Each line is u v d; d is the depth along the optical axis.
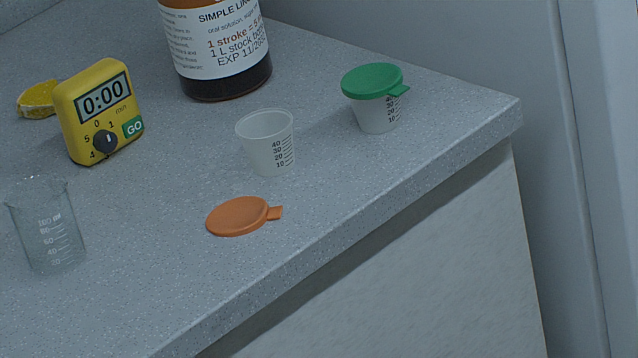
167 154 1.705
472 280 1.719
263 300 1.512
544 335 1.952
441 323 1.705
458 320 1.721
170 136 1.733
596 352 1.898
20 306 1.538
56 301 1.533
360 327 1.631
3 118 1.833
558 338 1.936
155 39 1.915
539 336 1.812
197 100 1.783
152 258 1.559
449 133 1.635
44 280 1.564
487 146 1.650
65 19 2.002
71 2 2.037
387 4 1.869
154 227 1.601
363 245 1.605
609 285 1.829
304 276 1.537
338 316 1.608
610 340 1.873
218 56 1.740
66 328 1.496
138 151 1.721
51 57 1.929
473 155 1.641
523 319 1.787
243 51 1.747
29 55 1.944
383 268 1.631
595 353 1.900
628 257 1.785
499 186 1.708
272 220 1.572
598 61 1.677
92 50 1.924
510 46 1.756
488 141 1.649
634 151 1.740
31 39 1.977
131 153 1.720
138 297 1.513
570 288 1.877
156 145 1.724
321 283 1.582
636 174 1.752
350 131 1.673
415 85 1.721
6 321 1.523
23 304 1.539
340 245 1.556
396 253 1.637
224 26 1.727
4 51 1.965
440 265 1.682
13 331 1.508
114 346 1.461
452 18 1.801
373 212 1.573
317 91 1.750
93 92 1.684
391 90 1.630
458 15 1.792
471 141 1.634
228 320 1.491
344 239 1.557
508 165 1.709
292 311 1.568
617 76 1.691
